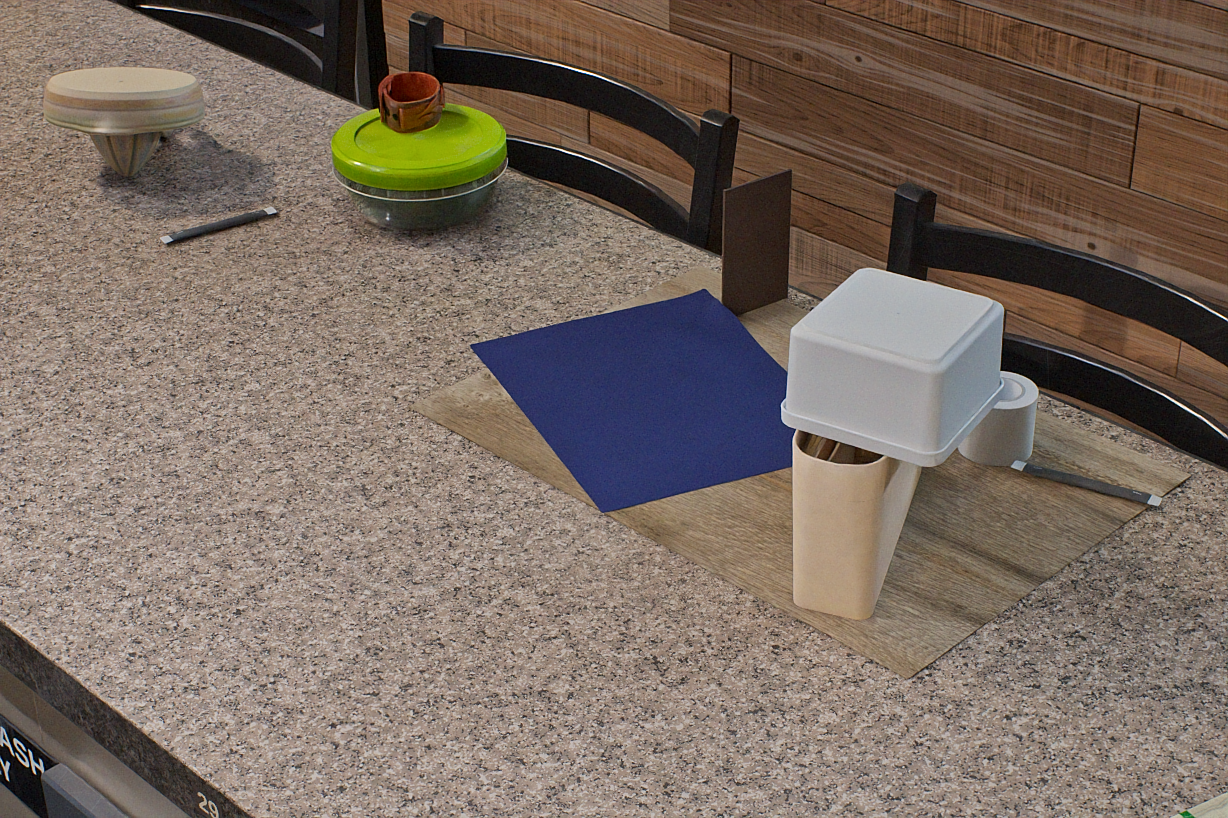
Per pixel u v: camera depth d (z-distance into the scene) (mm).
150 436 1632
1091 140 2751
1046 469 1562
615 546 1497
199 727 1330
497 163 1921
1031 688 1355
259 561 1486
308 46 4123
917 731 1320
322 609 1436
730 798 1268
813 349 1365
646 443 1611
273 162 2069
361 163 1889
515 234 1927
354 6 2539
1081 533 1502
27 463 1600
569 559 1484
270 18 4180
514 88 2421
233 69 2279
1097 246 2813
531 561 1482
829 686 1359
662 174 3376
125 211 1977
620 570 1472
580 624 1419
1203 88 2602
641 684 1363
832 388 1370
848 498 1371
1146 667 1373
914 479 1532
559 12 3400
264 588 1458
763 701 1347
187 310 1808
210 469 1590
